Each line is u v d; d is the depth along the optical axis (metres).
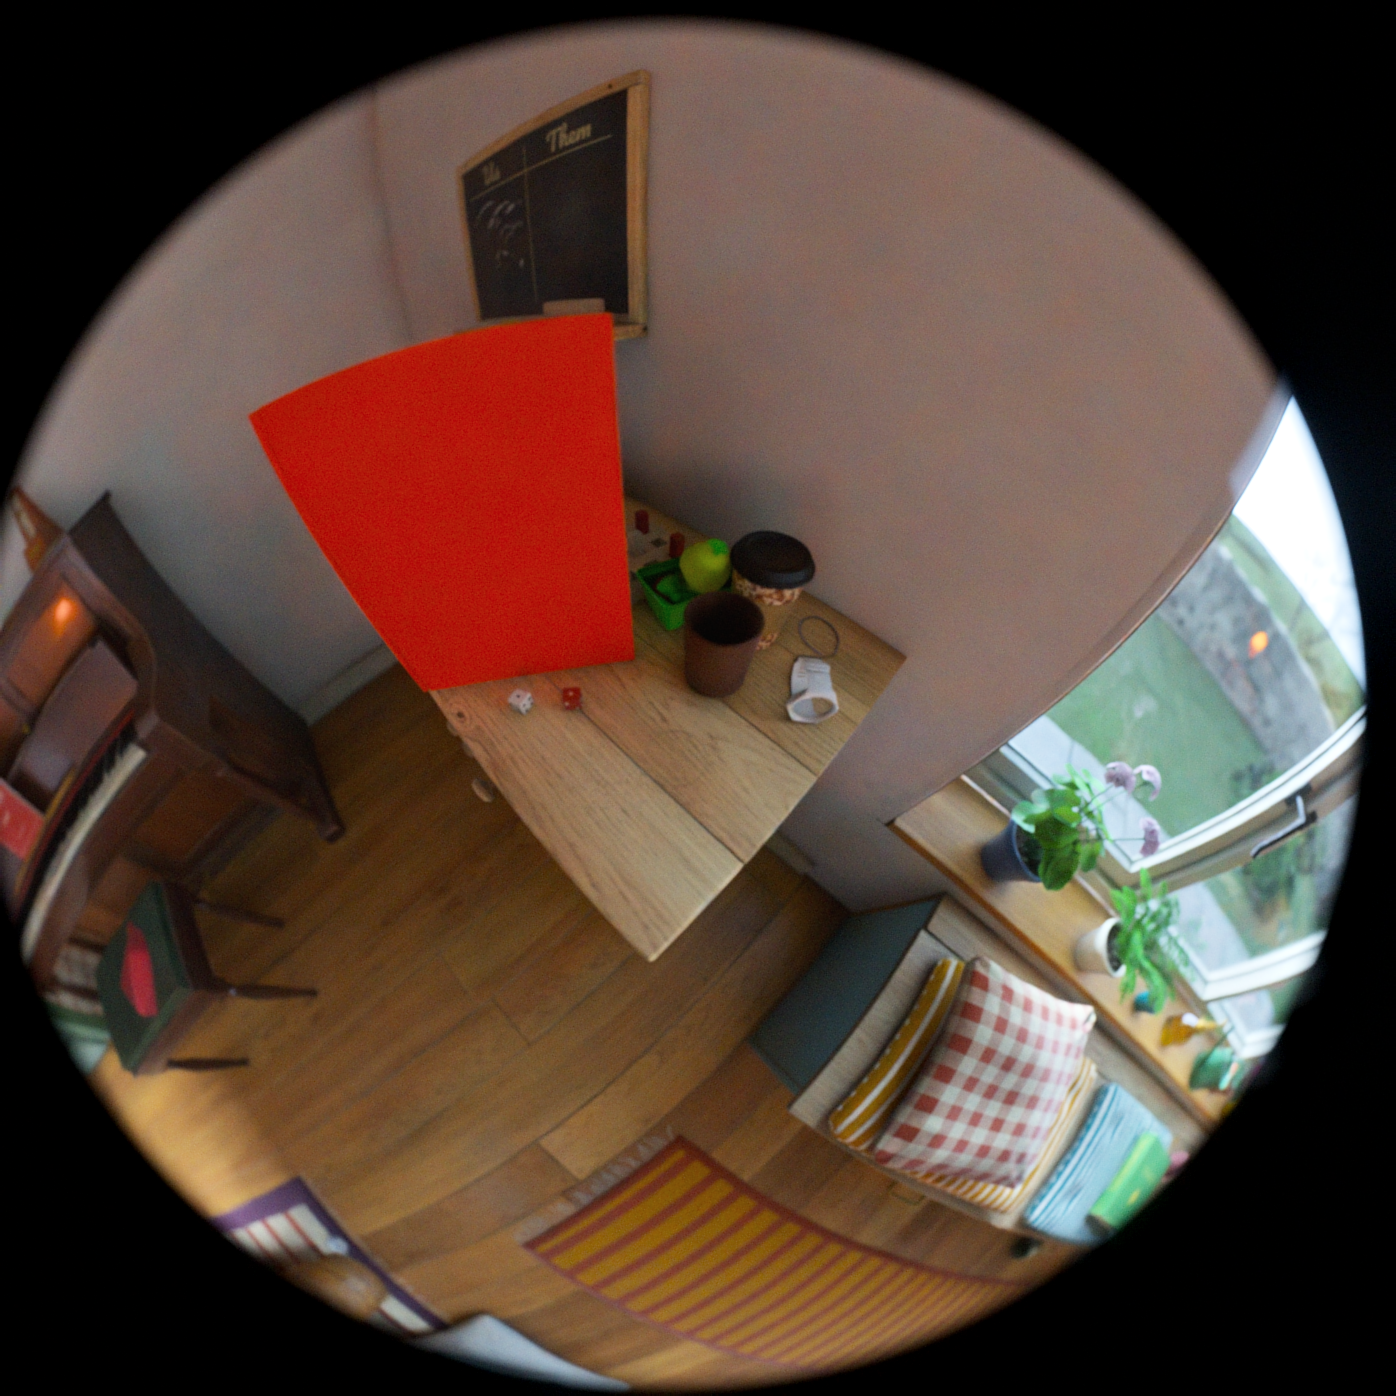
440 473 0.216
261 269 0.310
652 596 0.415
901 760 0.549
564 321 0.159
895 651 0.443
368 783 1.184
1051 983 0.496
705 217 0.231
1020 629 0.313
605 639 0.387
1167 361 0.080
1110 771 0.350
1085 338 0.122
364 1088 0.652
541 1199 0.544
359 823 1.103
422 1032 0.783
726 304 0.302
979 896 0.567
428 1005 0.829
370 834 1.087
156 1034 0.262
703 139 0.152
